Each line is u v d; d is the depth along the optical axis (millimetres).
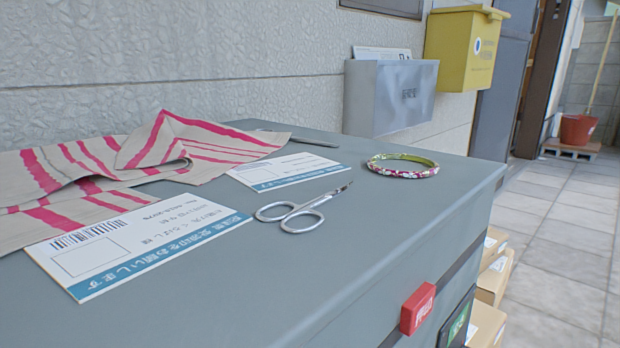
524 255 1528
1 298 145
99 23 408
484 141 1917
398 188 272
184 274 162
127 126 458
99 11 405
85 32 400
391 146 404
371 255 179
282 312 138
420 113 920
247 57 573
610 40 3319
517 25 1779
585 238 1677
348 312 168
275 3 590
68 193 249
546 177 2550
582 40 3458
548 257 1514
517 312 1182
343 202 245
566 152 3150
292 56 647
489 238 1186
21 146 380
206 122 425
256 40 579
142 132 402
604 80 3419
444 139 1322
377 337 203
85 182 271
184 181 280
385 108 779
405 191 266
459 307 334
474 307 929
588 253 1547
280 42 618
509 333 1091
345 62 763
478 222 324
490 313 907
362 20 779
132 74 448
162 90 481
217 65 535
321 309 141
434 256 249
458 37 951
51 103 392
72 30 391
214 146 388
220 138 408
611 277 1375
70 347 121
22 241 184
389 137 996
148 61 459
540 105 2834
